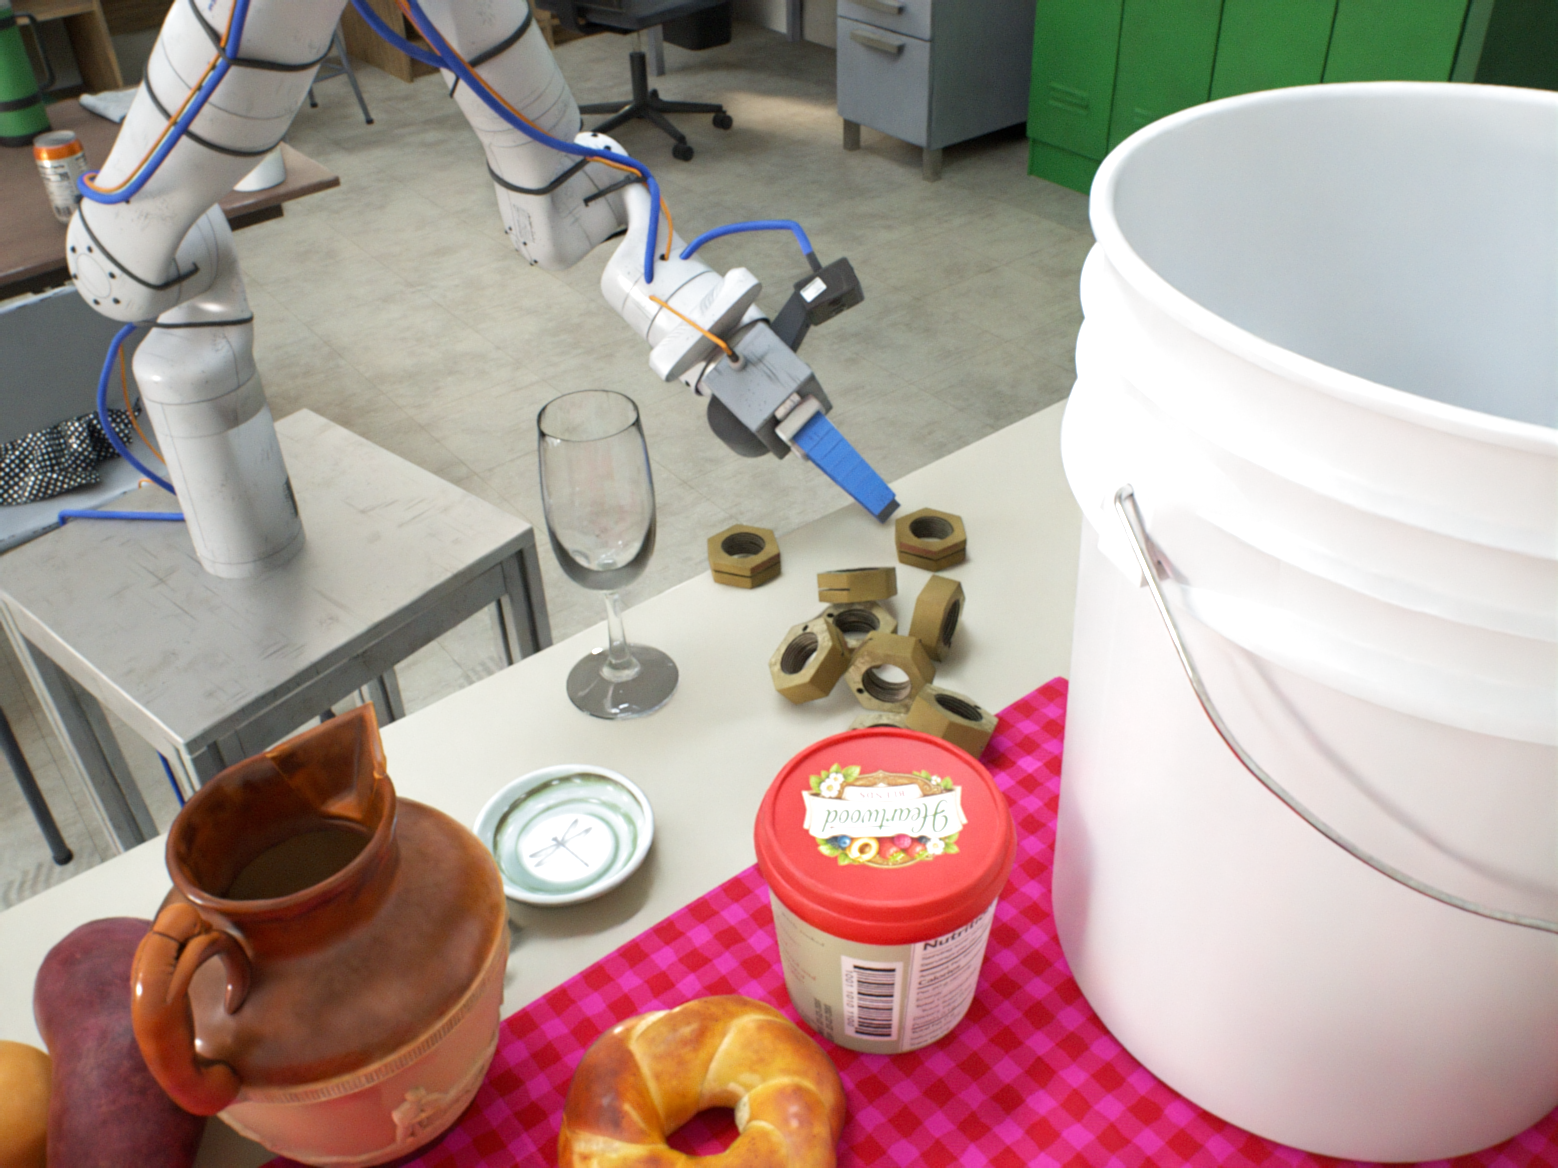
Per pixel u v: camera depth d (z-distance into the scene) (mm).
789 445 904
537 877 688
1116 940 573
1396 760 415
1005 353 3031
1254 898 486
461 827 570
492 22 809
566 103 878
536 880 686
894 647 768
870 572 835
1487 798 410
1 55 2095
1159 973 552
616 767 762
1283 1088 538
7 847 1920
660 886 692
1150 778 504
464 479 2678
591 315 3254
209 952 459
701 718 793
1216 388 396
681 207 3792
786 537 937
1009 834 570
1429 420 341
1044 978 638
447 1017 504
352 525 1196
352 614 1092
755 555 890
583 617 2311
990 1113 582
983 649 835
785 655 804
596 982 644
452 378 3020
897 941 541
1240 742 452
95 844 1921
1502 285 583
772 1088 558
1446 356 609
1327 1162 558
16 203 1971
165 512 1223
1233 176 555
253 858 542
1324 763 431
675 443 2762
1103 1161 562
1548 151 547
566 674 828
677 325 877
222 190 884
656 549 2465
